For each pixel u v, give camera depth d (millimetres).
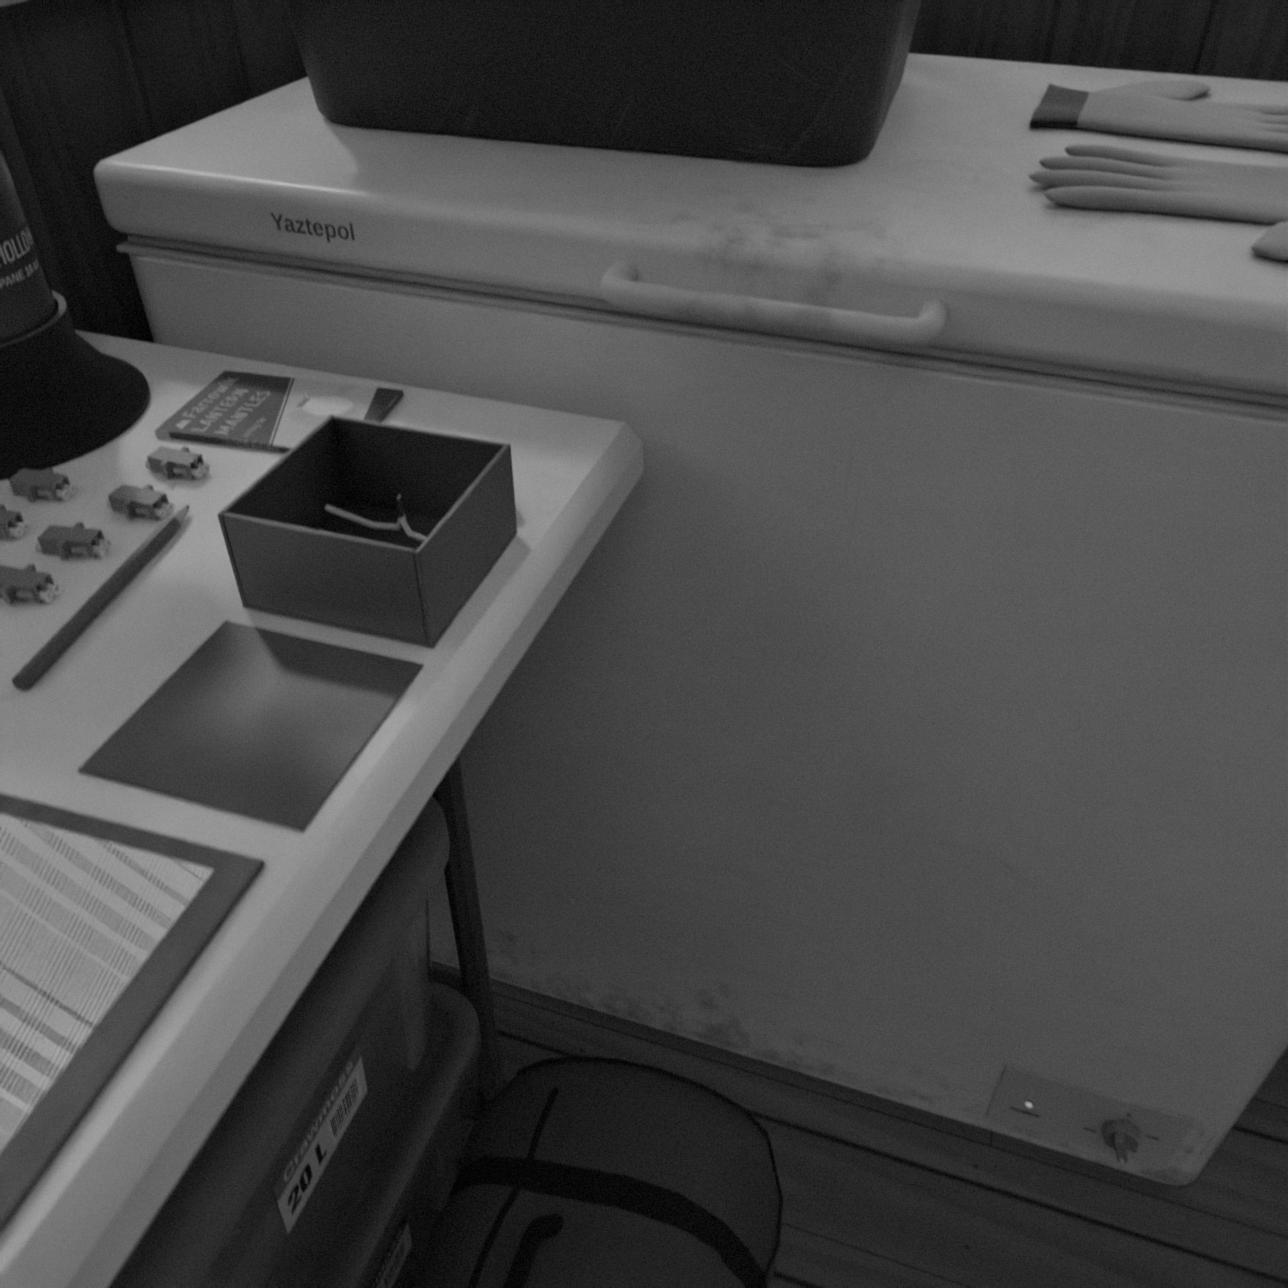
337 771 450
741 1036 1103
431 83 756
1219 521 628
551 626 846
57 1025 358
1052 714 746
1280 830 744
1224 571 646
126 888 401
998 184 707
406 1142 832
